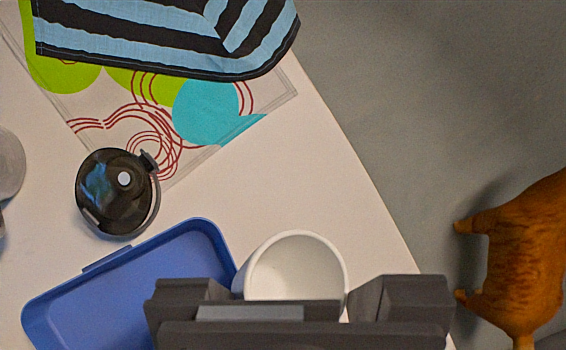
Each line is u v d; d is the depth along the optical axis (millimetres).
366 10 892
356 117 968
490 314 955
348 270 389
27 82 331
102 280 390
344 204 368
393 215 1054
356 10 891
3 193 338
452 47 920
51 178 361
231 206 369
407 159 1001
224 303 152
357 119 970
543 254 831
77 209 371
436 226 1061
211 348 146
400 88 941
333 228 375
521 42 929
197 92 334
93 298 397
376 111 961
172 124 344
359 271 389
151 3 300
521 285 868
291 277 284
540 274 844
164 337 147
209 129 345
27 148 352
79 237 380
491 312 949
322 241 236
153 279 389
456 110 959
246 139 349
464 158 996
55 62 324
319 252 247
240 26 313
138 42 313
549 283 844
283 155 354
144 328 407
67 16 307
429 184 1022
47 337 395
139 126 345
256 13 310
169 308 157
